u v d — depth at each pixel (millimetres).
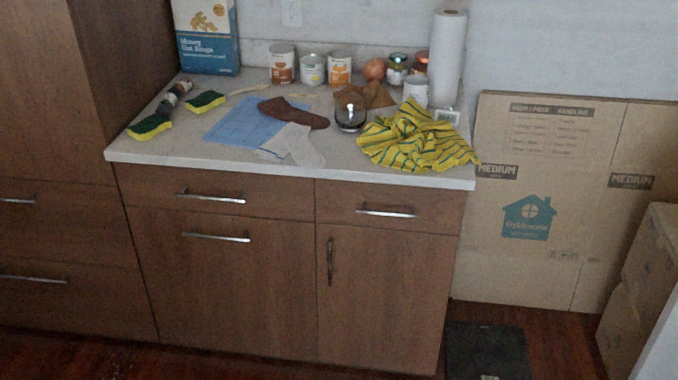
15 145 1508
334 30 1833
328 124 1566
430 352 1761
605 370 1967
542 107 1839
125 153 1439
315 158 1413
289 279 1660
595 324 2145
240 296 1733
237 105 1668
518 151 1922
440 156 1411
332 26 1826
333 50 1763
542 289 2171
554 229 2042
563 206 1995
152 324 1876
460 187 1355
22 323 1975
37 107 1425
